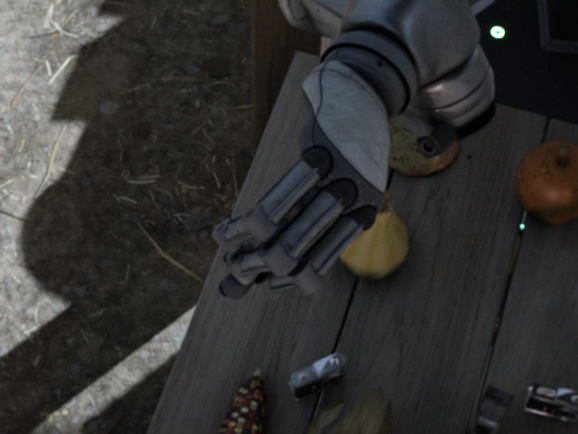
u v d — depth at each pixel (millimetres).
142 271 2057
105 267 2059
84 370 1966
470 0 2358
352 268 1232
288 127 1354
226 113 2217
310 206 748
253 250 755
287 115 1361
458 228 1294
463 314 1244
